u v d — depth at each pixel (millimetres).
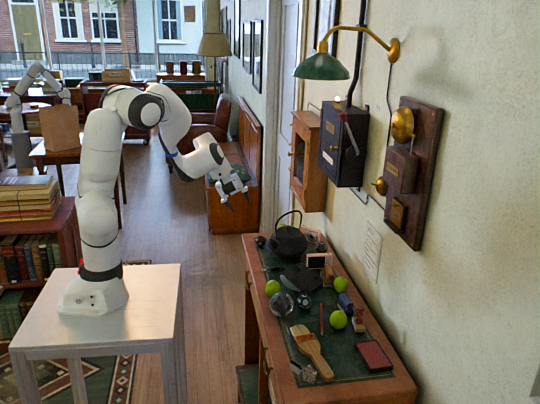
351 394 1128
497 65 847
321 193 1962
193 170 1601
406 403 1174
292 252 1704
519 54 789
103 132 1227
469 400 973
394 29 1266
